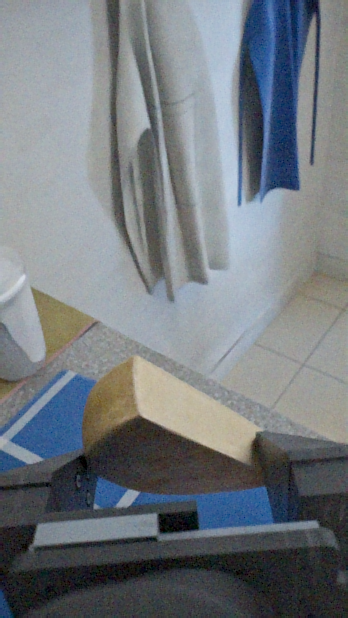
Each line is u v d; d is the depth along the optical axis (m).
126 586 0.078
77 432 0.496
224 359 1.643
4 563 0.174
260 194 1.372
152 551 0.152
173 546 0.153
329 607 0.165
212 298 1.445
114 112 0.889
